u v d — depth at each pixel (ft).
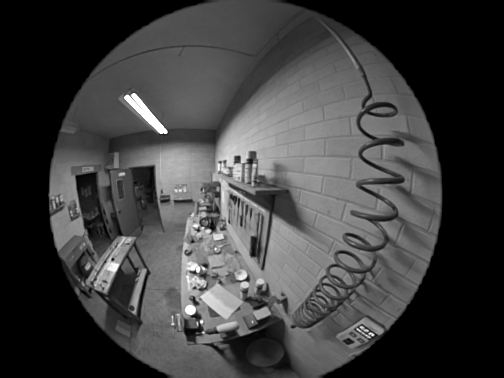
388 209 0.486
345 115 0.769
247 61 2.016
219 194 7.754
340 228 1.007
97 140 3.322
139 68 0.982
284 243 1.972
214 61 1.927
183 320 1.232
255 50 1.502
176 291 4.137
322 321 0.806
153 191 17.231
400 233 0.320
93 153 3.222
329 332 0.560
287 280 1.808
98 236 4.899
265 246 2.519
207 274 3.166
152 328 1.431
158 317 2.191
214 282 2.882
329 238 1.137
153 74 1.634
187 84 2.921
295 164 1.665
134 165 7.145
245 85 3.102
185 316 1.534
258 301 2.107
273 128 2.070
